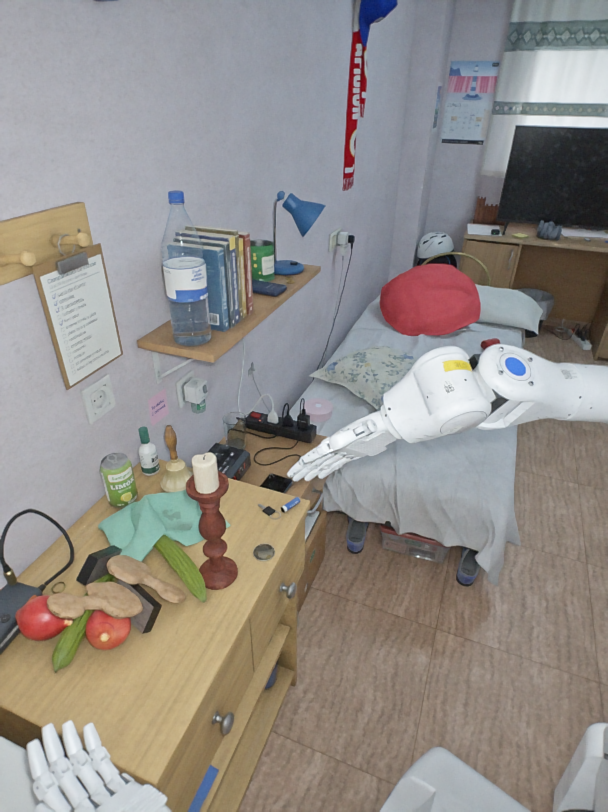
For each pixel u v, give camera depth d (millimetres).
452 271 2723
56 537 1061
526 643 1674
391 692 1534
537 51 3095
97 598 804
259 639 1021
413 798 1007
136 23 977
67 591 934
